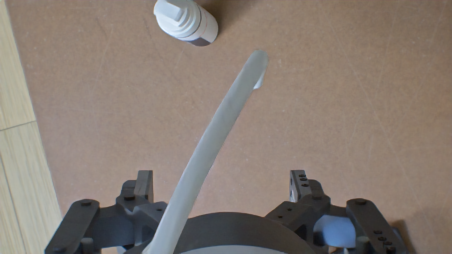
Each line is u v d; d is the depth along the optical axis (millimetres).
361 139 665
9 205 1645
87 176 691
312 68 668
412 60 659
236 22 674
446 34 656
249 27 673
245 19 673
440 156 659
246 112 675
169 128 682
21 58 694
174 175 683
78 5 687
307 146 670
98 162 689
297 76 669
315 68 668
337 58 666
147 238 366
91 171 690
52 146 693
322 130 669
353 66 664
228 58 675
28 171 1638
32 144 1636
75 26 688
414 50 659
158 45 681
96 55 687
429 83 658
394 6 660
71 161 692
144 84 683
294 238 300
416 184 662
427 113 659
